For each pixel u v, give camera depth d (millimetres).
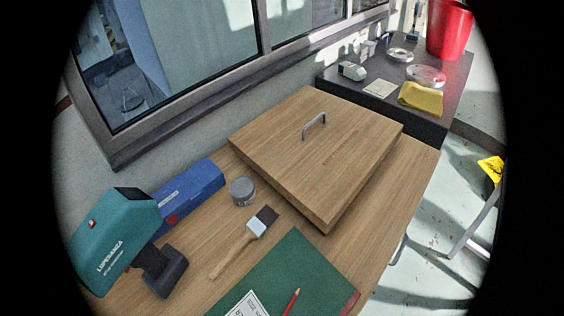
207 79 718
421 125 730
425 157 638
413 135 773
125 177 585
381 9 1365
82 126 453
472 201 1418
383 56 1121
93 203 536
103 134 526
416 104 761
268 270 445
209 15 1069
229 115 778
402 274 1180
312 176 542
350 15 1133
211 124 737
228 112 769
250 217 567
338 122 687
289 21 1468
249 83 766
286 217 554
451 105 748
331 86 977
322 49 981
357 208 548
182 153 698
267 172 570
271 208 566
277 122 727
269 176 569
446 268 1148
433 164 614
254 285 426
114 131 562
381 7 1355
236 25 1203
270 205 586
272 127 710
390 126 644
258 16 748
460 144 1840
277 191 617
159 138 597
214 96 728
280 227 537
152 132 618
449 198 1474
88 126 492
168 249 474
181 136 672
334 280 415
